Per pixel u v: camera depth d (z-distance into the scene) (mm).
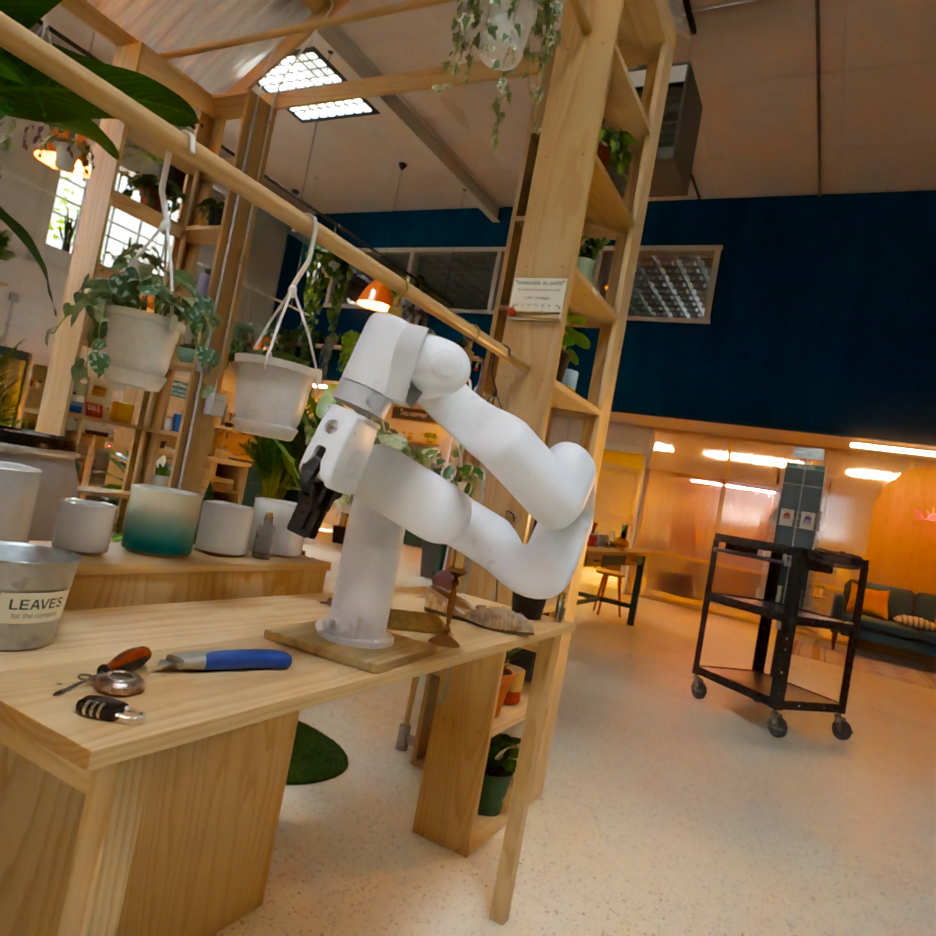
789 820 2681
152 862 1295
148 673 822
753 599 4589
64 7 3013
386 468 1020
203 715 726
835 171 7783
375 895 1712
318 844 1894
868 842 2610
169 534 1270
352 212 11714
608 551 5615
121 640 931
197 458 3439
